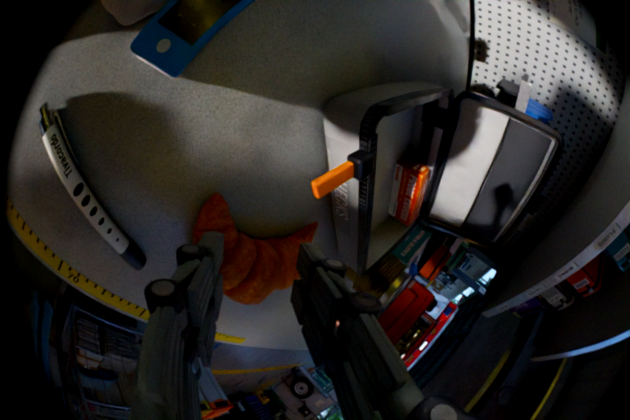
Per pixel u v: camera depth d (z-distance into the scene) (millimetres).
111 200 77
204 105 98
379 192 288
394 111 127
